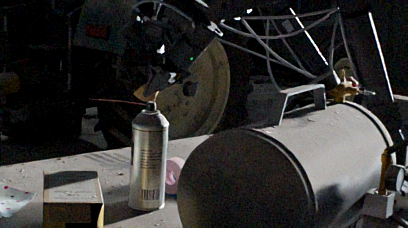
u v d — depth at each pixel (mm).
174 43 1692
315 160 1160
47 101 4734
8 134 5235
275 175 1105
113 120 4208
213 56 4662
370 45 1606
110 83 4129
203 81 4696
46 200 1221
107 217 1430
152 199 1474
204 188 1152
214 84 4751
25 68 5349
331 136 1242
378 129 1374
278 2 1968
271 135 1144
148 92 1713
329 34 6574
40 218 1400
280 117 1206
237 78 4766
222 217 1136
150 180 1465
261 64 4959
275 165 1108
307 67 2050
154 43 1874
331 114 1321
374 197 1282
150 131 1446
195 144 1978
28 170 1674
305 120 1256
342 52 5833
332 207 1173
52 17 4564
